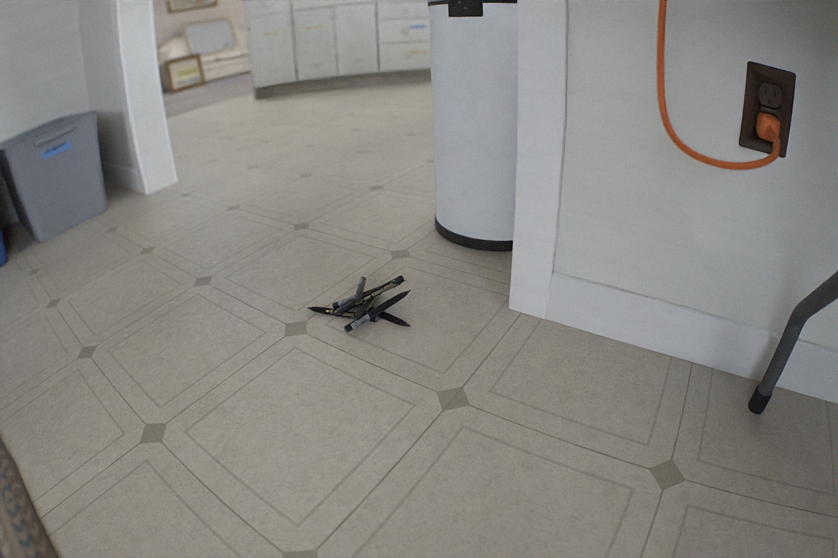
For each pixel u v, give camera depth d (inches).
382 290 30.96
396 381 25.35
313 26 128.59
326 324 30.27
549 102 23.23
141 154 55.65
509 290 33.06
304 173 59.88
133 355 27.15
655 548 14.82
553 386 24.31
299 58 132.83
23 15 44.98
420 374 25.80
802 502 14.41
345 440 21.62
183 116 127.15
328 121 91.19
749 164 14.11
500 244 37.77
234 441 21.29
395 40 136.41
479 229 37.68
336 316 31.05
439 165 38.17
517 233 28.09
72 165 47.12
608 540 15.66
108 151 63.58
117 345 28.06
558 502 17.77
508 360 26.48
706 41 17.35
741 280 21.37
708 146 19.72
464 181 36.34
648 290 25.16
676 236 22.82
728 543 14.00
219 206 51.15
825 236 17.29
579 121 23.30
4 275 38.62
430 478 19.50
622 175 23.25
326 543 16.44
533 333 28.57
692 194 21.32
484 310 31.04
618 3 19.00
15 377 23.88
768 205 18.88
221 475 19.29
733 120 18.32
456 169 36.36
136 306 32.59
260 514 17.53
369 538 16.72
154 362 26.61
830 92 14.32
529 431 21.64
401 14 132.46
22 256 43.00
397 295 30.81
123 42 47.31
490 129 33.34
